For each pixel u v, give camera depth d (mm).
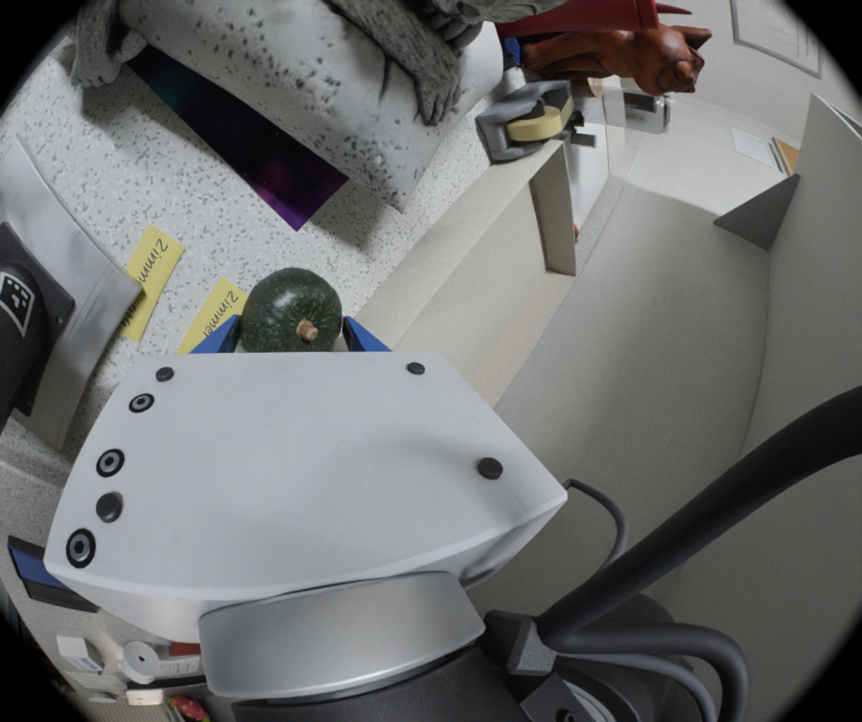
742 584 97
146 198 85
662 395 349
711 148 448
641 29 73
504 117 203
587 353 434
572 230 363
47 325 50
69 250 53
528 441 419
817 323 120
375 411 72
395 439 65
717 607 107
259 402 62
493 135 228
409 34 65
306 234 176
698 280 377
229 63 51
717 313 339
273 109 85
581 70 197
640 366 383
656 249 441
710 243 383
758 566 92
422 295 217
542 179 315
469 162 245
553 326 481
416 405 79
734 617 76
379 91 88
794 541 64
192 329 142
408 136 117
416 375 94
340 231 194
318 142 109
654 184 500
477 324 387
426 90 99
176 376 59
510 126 218
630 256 464
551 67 209
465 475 60
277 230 159
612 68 161
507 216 325
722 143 431
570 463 376
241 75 60
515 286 419
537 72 230
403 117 106
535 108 196
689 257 400
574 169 382
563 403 419
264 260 163
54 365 60
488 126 220
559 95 223
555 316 487
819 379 105
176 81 56
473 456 66
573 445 386
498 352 457
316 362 86
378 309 232
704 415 301
